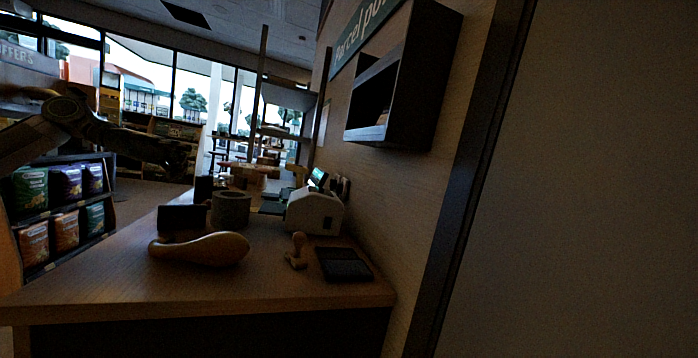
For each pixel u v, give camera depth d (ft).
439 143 1.297
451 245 1.102
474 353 0.932
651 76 0.581
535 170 0.807
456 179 1.127
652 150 0.563
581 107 0.707
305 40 11.882
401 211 1.568
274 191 3.786
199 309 1.115
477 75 1.089
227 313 1.161
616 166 0.618
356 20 3.153
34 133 1.507
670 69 0.553
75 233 5.175
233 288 1.234
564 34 0.777
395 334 1.449
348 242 2.185
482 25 1.117
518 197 0.849
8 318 0.898
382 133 1.282
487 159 0.993
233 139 14.636
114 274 1.171
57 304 0.939
